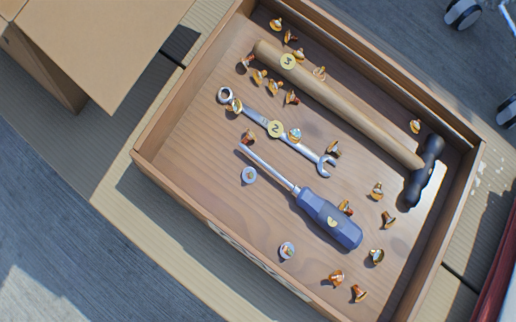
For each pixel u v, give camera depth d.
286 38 0.648
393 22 1.190
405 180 0.610
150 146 0.574
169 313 0.976
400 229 0.591
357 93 0.642
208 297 0.574
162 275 0.998
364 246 0.584
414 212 0.598
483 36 1.195
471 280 0.584
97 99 0.436
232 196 0.598
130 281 0.992
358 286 0.570
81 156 0.619
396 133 0.628
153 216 0.600
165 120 0.576
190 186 0.601
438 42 1.179
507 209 0.613
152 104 0.642
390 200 0.602
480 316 0.501
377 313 0.561
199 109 0.629
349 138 0.624
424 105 0.609
